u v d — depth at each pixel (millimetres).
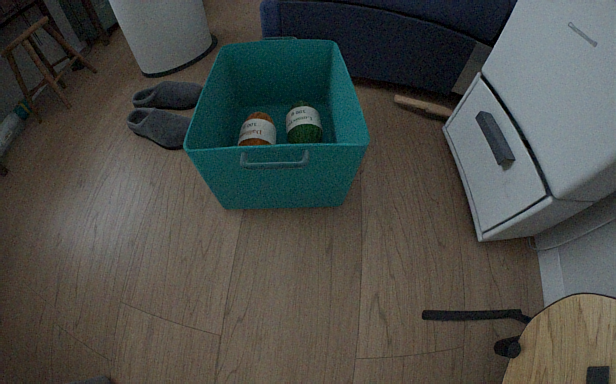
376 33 463
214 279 386
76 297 342
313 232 429
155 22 526
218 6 1148
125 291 363
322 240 421
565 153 166
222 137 455
